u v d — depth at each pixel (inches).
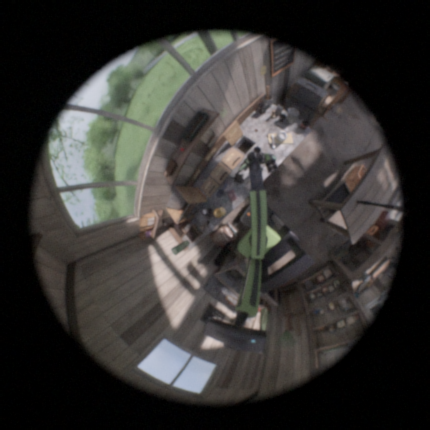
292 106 14.76
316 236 43.26
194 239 49.09
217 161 33.83
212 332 7.34
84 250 11.76
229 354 16.25
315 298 31.08
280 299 59.50
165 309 24.62
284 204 51.99
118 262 24.02
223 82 7.87
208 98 11.50
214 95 11.14
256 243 20.10
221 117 19.31
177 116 12.69
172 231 56.48
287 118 14.86
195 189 40.18
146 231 39.09
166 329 17.83
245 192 32.41
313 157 32.36
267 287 17.22
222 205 38.17
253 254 21.12
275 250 23.30
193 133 15.94
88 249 13.50
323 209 32.79
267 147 23.75
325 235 38.93
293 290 55.84
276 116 17.23
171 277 37.79
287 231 21.08
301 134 15.78
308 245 47.59
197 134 17.03
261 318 43.01
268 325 40.47
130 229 30.88
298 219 48.98
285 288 59.55
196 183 41.30
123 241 31.03
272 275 16.78
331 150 22.32
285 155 21.74
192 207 38.86
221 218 39.97
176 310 26.99
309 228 45.60
